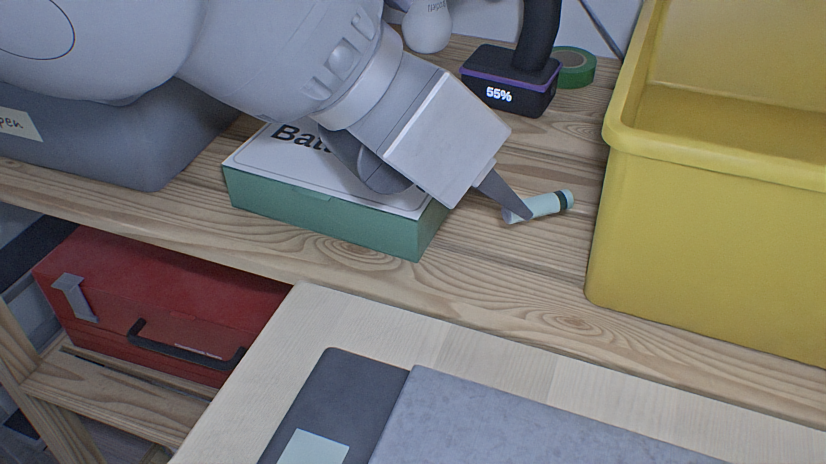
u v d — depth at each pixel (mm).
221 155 597
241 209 539
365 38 296
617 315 451
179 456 353
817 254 362
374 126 317
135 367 883
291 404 350
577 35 750
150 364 872
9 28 212
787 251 368
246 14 262
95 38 220
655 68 673
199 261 821
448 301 462
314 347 407
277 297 774
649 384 386
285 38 274
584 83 682
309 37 278
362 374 360
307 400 348
